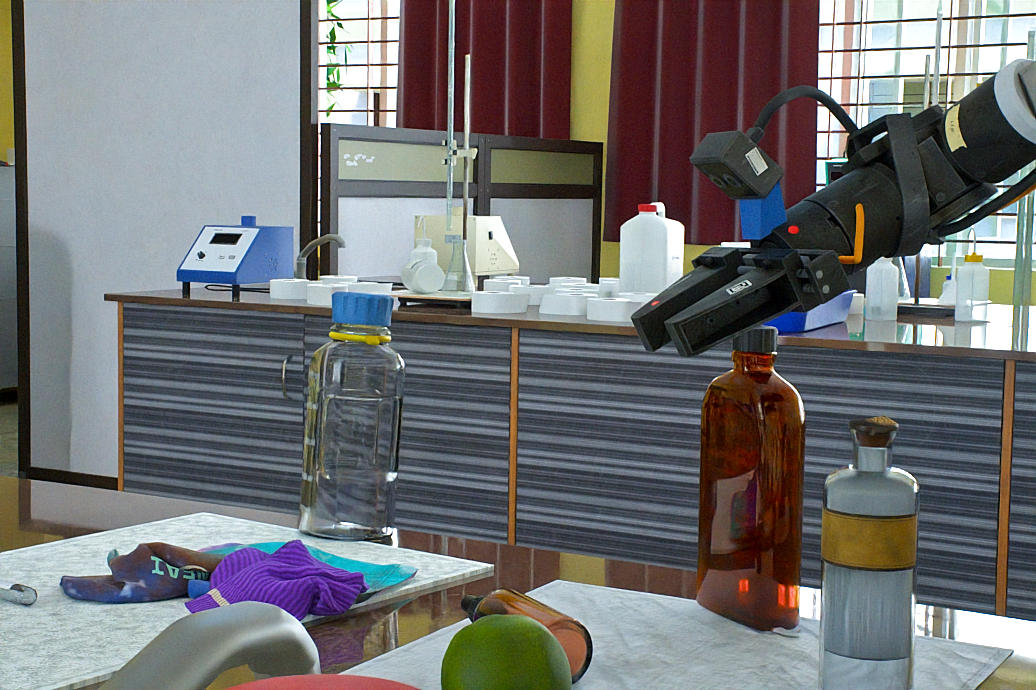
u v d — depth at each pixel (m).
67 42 6.390
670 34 7.386
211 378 4.429
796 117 7.128
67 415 6.537
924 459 3.480
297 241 5.917
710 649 1.120
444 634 1.145
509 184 6.966
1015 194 1.063
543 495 3.944
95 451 6.477
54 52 6.427
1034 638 1.175
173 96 6.152
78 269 6.452
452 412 4.056
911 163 1.062
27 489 1.665
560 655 0.907
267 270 4.597
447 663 0.906
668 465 3.774
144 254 6.280
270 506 4.361
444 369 4.058
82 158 6.398
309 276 5.881
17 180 6.552
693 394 3.730
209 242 4.611
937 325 3.939
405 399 4.122
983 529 3.430
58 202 6.477
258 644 0.575
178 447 4.504
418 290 4.328
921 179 1.060
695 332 1.017
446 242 5.193
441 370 4.063
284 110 5.903
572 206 7.471
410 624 1.173
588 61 7.752
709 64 7.304
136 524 1.502
